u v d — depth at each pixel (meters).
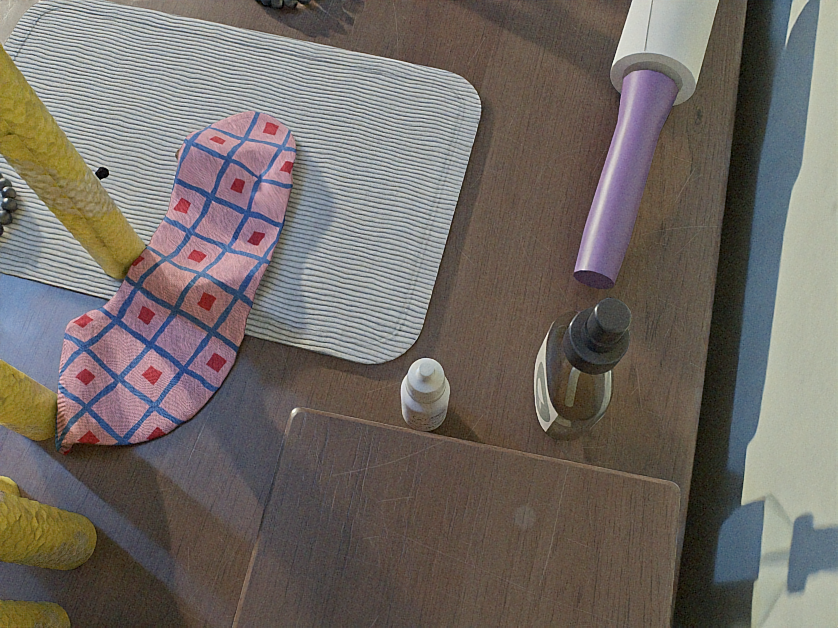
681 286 0.402
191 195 0.412
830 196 0.348
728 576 0.360
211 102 0.442
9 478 0.361
